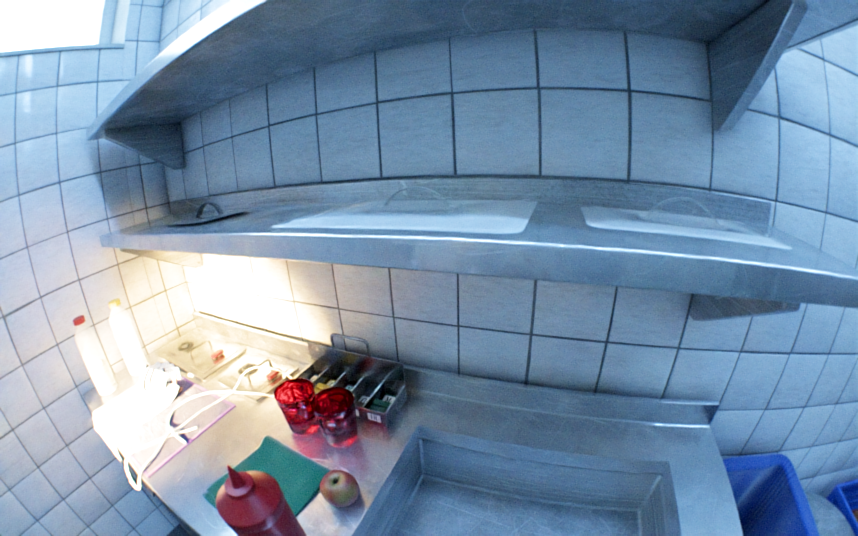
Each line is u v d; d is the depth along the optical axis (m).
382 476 0.517
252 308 0.934
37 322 0.509
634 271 0.253
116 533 0.617
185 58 0.377
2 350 0.376
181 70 0.419
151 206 0.889
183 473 0.472
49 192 0.522
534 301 0.611
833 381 0.368
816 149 0.295
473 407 0.680
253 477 0.296
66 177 0.571
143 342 0.888
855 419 0.330
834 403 0.370
